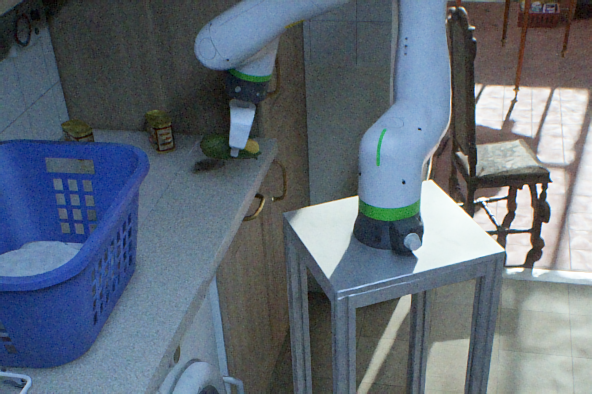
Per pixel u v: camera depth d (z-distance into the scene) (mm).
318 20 2617
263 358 2550
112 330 1651
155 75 2254
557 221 3612
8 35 2013
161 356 1581
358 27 2604
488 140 4247
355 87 2728
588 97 4600
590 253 3409
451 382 2839
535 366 2884
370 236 1777
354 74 2701
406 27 1691
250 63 1837
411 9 1662
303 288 2019
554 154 4096
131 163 1744
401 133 1652
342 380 1816
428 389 2817
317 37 2651
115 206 1550
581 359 2901
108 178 1787
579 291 3210
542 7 5580
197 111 2295
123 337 1632
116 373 1548
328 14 2598
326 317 3154
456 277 1754
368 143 1662
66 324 1501
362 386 2844
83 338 1567
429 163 3577
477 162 3191
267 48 1816
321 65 2706
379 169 1674
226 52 1701
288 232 1909
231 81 1881
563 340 2986
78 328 1534
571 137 4231
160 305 1709
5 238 1842
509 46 5254
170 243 1894
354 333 1746
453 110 3288
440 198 1935
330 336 3064
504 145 3394
